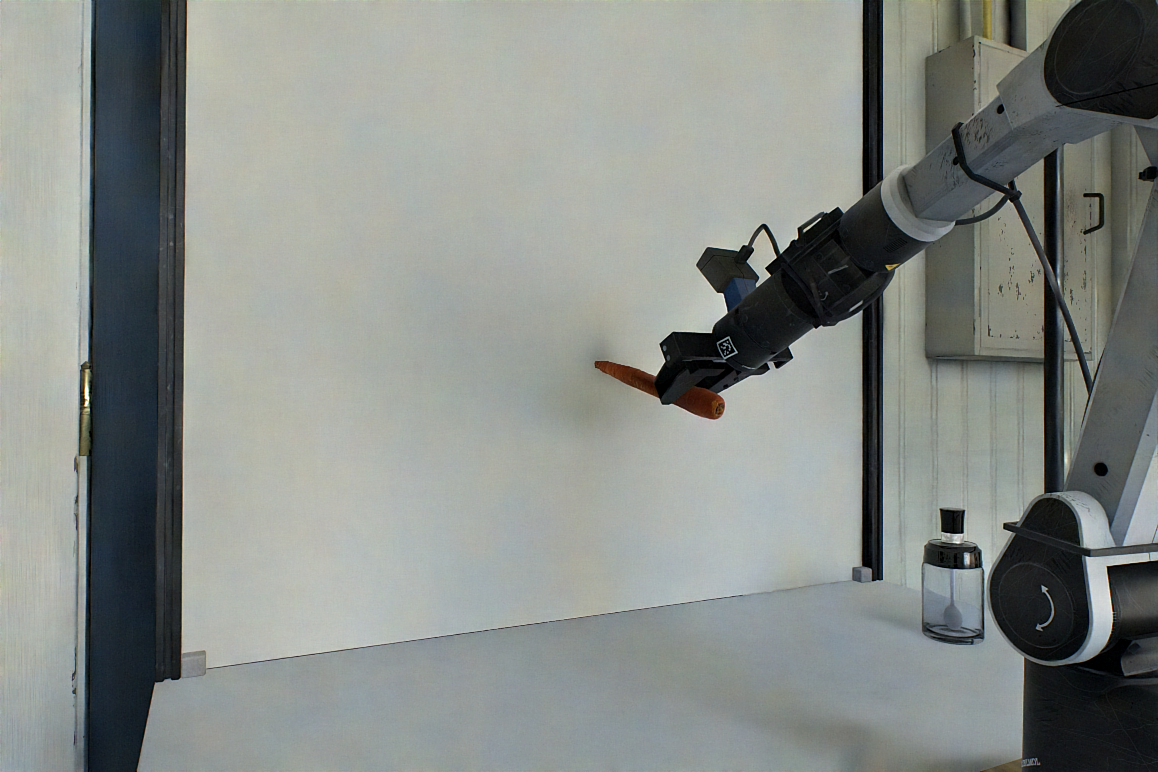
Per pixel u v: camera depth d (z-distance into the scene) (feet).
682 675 2.238
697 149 3.067
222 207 2.304
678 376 2.305
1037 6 4.948
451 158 2.619
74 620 2.540
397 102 2.539
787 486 3.259
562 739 1.817
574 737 1.828
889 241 1.772
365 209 2.490
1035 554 1.325
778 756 1.735
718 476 3.102
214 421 2.291
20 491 2.475
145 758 1.714
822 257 1.921
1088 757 1.288
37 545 2.495
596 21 2.869
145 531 2.692
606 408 2.877
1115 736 1.255
